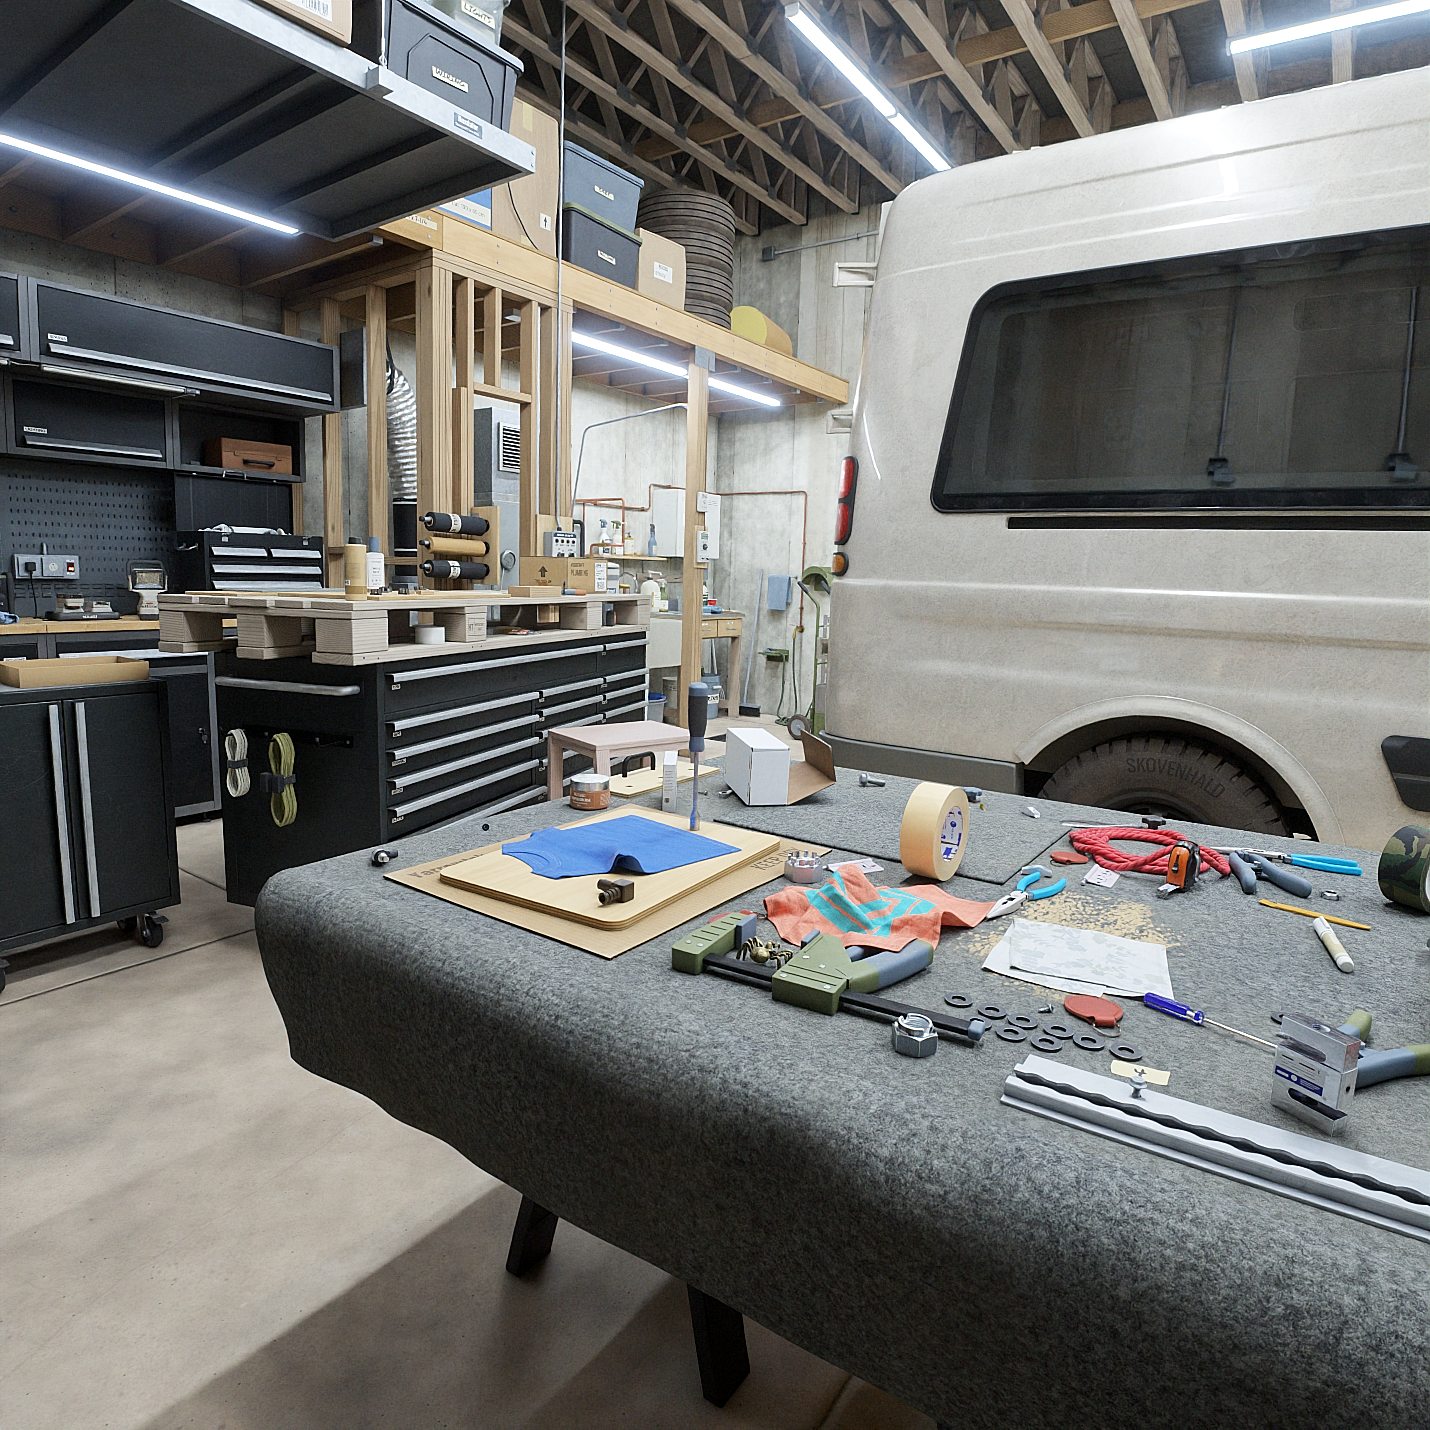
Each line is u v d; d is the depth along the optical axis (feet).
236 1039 7.400
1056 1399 1.950
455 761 9.113
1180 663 8.447
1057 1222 1.969
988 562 9.423
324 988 3.547
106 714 8.434
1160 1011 2.838
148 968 8.624
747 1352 4.417
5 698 7.719
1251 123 8.000
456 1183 5.753
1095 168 8.781
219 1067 6.969
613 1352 4.504
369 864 4.038
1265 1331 1.725
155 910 9.133
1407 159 7.309
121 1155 5.848
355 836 8.292
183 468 13.663
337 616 7.566
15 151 10.073
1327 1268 1.745
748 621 26.434
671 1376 4.373
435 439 13.464
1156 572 8.492
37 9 6.917
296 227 11.145
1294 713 7.914
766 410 25.386
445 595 8.964
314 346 14.077
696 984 2.956
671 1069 2.561
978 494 9.455
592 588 13.088
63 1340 4.377
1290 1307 1.723
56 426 12.208
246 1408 4.079
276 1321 4.592
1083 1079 2.415
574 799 5.103
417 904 3.577
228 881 8.908
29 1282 4.730
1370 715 7.582
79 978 8.341
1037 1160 2.082
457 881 3.735
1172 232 8.350
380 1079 3.429
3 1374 4.153
